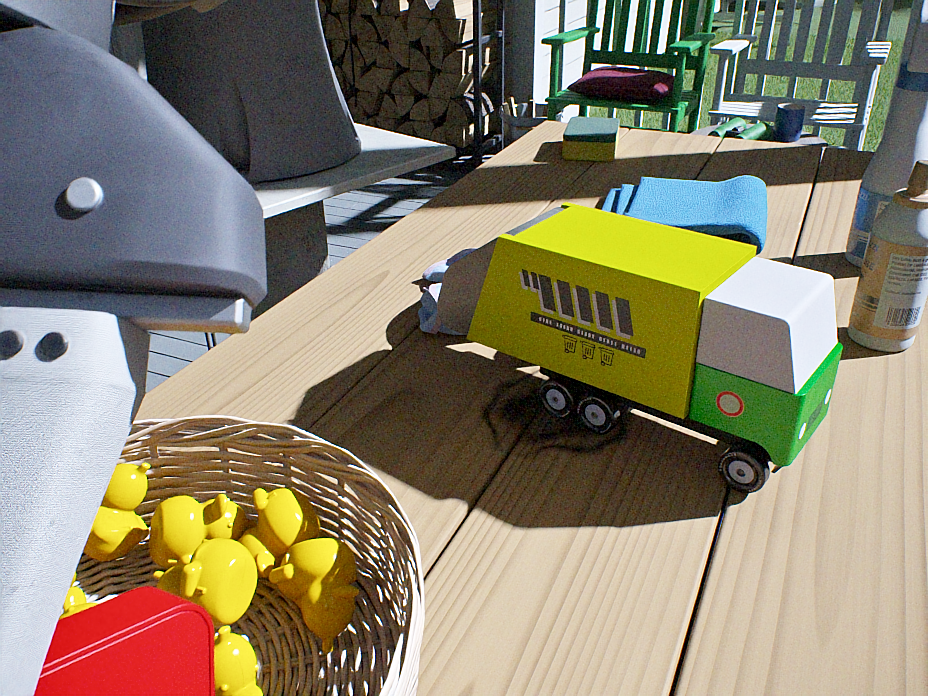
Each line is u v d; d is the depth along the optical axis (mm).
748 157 1022
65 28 149
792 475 473
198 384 571
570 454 494
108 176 140
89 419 139
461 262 527
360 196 3510
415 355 601
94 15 158
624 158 1026
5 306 146
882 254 565
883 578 402
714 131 2371
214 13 811
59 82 142
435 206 882
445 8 3490
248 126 848
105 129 141
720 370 435
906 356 589
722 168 984
